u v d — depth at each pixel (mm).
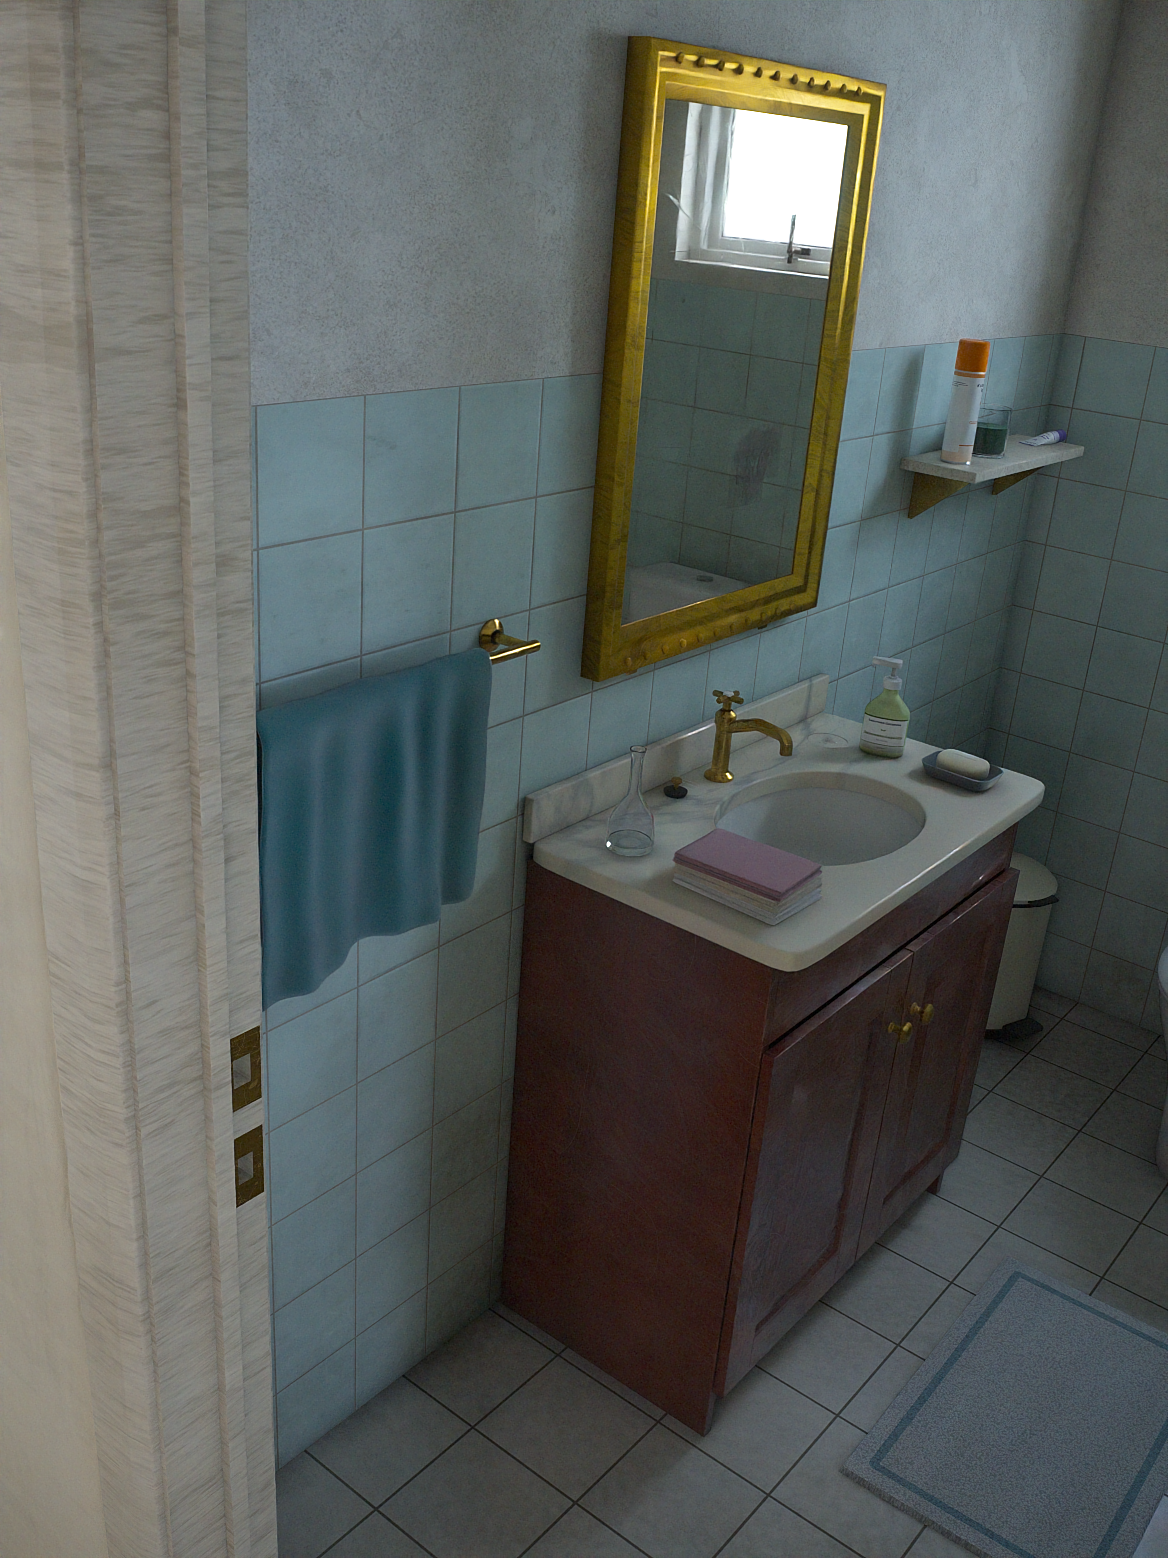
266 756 1489
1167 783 3142
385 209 1508
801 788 2374
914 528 2740
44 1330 1352
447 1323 2287
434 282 1594
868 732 2433
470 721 1741
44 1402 1404
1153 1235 2654
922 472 2589
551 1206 2236
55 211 853
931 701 3060
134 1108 1113
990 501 2987
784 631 2462
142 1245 1166
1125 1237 2645
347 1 1389
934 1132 2528
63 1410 1378
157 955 1076
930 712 3073
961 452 2583
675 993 1950
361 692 1592
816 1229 2203
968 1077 2583
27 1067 1216
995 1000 3203
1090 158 2871
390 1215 2073
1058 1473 2121
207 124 897
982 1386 2272
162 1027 1102
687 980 1930
